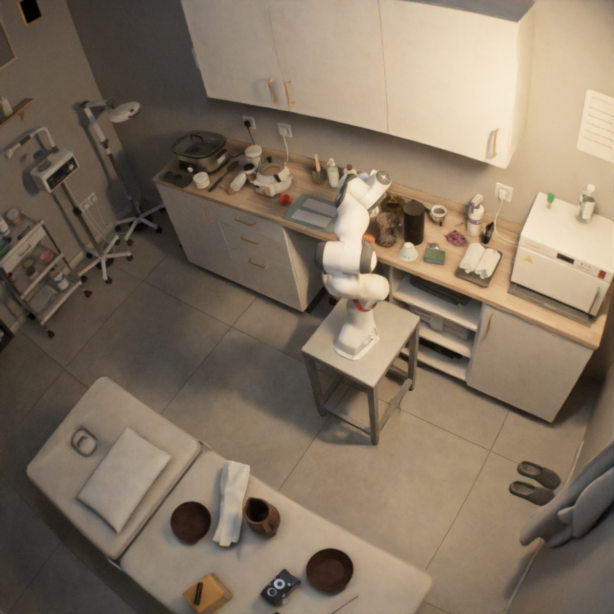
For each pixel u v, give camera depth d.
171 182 2.945
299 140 2.755
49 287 3.600
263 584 1.770
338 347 2.315
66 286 3.575
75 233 3.854
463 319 2.421
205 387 3.103
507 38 1.341
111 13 2.680
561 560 1.599
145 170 3.984
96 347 3.419
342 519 2.496
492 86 1.519
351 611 1.661
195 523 1.957
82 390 3.210
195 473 2.106
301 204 2.657
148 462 2.076
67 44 2.996
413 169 2.451
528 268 2.002
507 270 2.210
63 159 3.061
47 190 3.066
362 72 1.792
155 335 3.407
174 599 1.761
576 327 1.971
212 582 1.721
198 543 1.903
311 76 1.944
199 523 1.956
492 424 2.684
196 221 3.128
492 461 2.553
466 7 1.371
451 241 2.333
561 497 1.543
